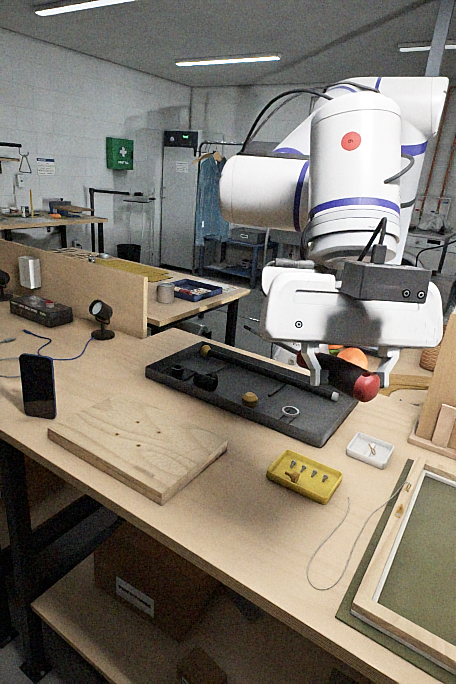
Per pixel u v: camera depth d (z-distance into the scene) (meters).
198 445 0.851
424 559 0.664
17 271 1.828
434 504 0.780
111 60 4.835
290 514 0.736
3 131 4.133
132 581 1.144
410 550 0.679
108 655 1.074
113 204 5.462
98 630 1.129
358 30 3.203
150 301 1.933
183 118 6.093
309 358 0.469
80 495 1.573
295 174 0.598
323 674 1.071
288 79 5.079
